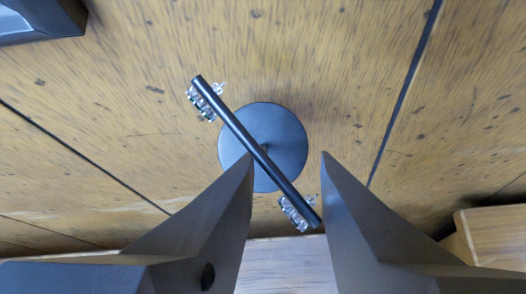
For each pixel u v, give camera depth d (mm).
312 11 160
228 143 204
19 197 364
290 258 435
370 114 246
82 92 207
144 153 285
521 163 347
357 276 85
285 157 203
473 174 369
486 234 405
